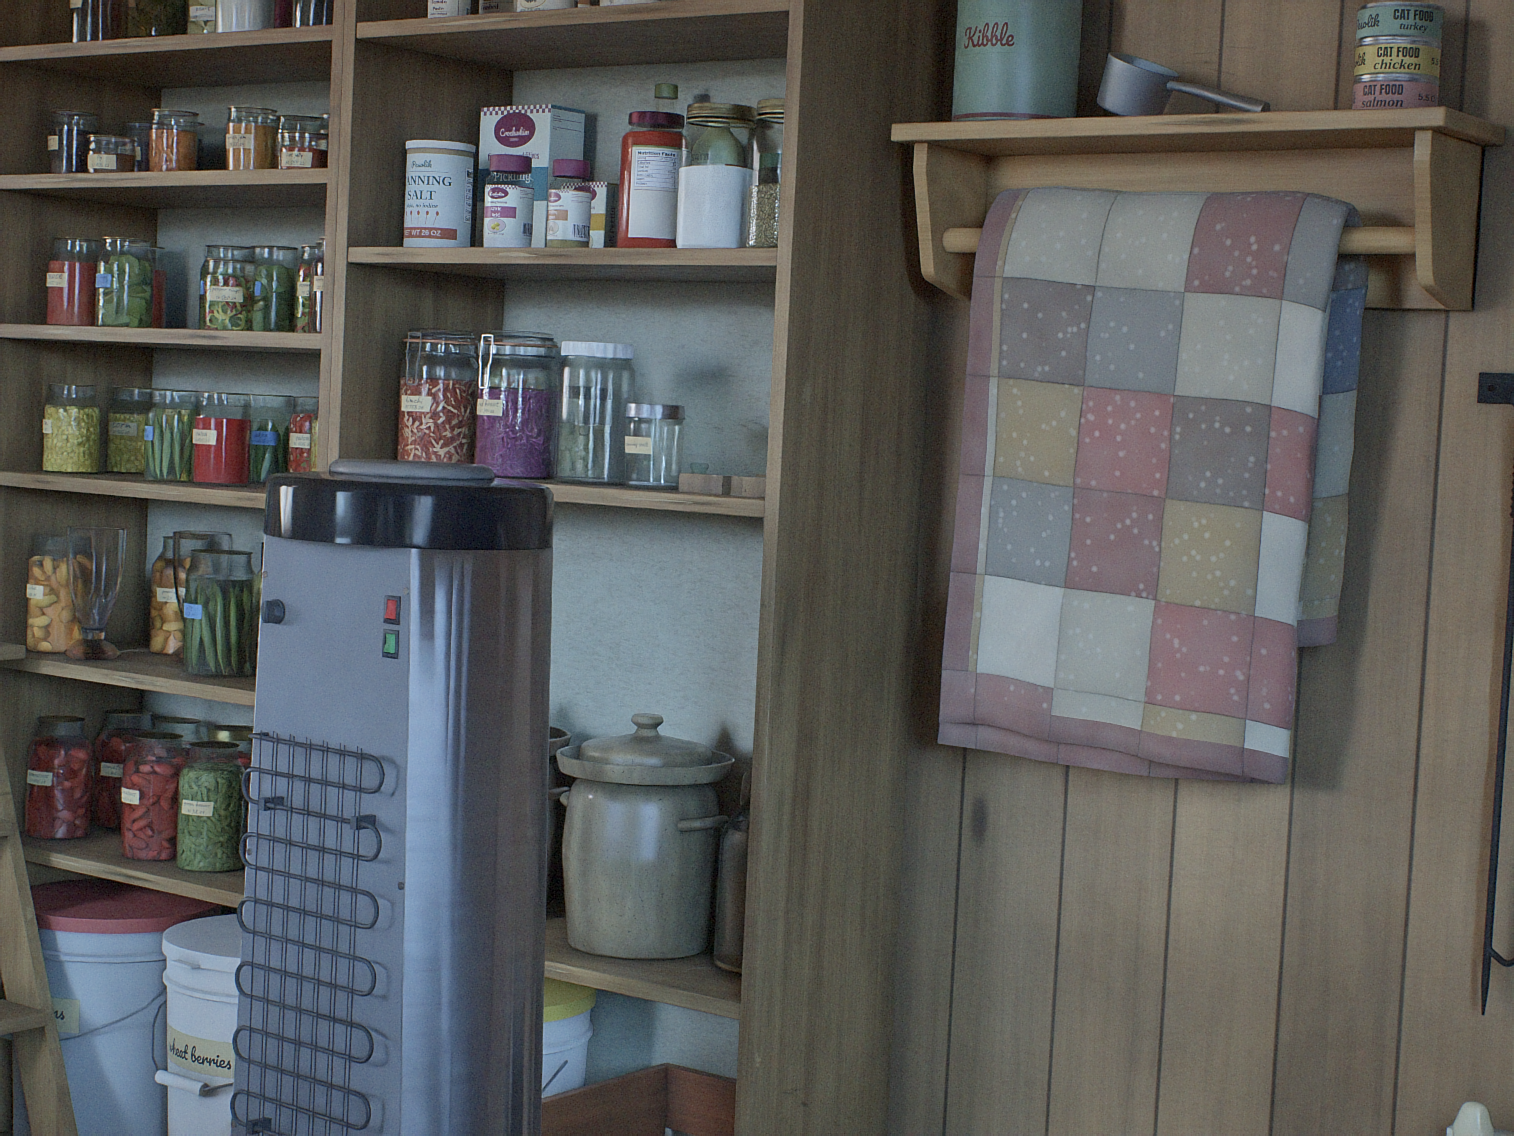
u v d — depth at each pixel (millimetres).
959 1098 3047
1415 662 2699
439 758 2378
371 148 3225
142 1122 3588
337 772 2431
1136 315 2720
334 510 2367
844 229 2881
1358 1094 2749
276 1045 2495
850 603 2951
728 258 2855
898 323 2986
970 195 2946
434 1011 2390
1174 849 2871
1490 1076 2662
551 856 3281
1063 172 2915
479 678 2393
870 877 3032
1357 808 2741
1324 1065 2771
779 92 3173
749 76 3200
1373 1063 2738
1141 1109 2904
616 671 3350
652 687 3316
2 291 3638
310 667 2452
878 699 3016
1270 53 2779
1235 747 2667
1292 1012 2792
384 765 2390
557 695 3412
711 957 3105
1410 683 2703
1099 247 2748
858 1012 3034
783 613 2843
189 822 3479
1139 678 2715
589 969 3006
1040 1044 2980
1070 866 2950
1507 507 2636
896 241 2969
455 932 2395
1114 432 2730
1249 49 2793
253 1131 2485
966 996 3038
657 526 3304
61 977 3547
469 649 2385
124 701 3878
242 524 3764
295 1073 2447
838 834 2969
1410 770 2705
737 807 3239
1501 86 2629
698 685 3271
